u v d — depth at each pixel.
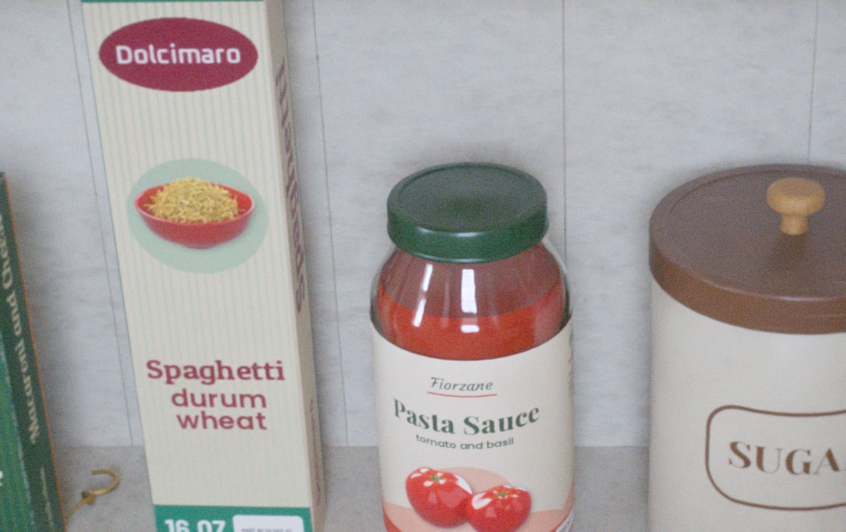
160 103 0.697
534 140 0.786
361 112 0.785
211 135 0.701
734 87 0.768
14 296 0.745
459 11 0.760
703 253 0.705
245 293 0.734
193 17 0.679
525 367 0.716
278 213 0.715
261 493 0.781
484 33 0.764
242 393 0.757
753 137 0.778
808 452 0.703
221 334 0.744
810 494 0.713
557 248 0.810
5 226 0.734
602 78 0.770
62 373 0.860
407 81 0.777
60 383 0.863
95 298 0.839
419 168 0.796
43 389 0.865
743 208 0.736
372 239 0.814
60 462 0.868
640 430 0.853
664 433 0.743
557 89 0.774
